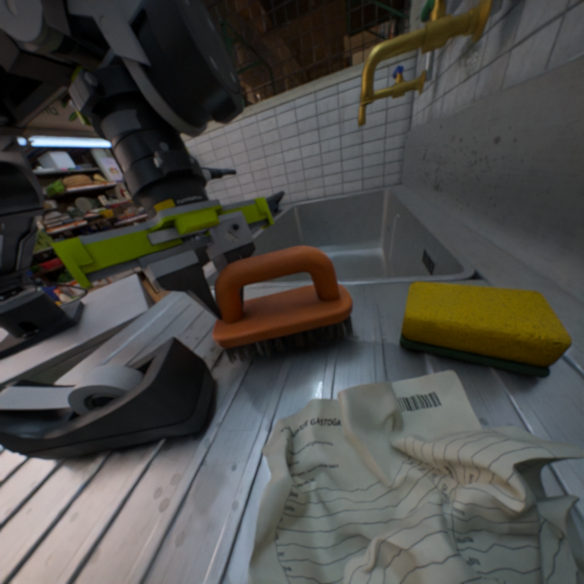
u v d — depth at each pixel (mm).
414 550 65
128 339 302
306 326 189
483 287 173
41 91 180
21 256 325
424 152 607
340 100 841
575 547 75
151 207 156
